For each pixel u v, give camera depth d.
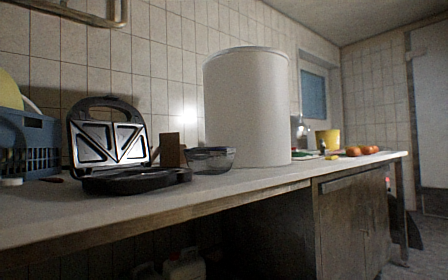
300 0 2.260
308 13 2.494
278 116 0.874
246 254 1.188
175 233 1.510
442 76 2.481
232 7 1.982
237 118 0.845
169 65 1.551
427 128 2.577
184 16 1.653
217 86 0.889
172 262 1.049
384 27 2.864
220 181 0.564
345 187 1.048
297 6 2.358
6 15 1.030
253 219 1.149
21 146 0.672
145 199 0.398
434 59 2.532
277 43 2.391
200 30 1.741
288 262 0.984
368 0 2.297
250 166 0.832
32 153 0.722
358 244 1.109
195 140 1.655
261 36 2.222
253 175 0.650
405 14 2.580
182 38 1.631
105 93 1.280
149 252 1.391
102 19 1.211
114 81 1.315
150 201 0.388
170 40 1.567
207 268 1.644
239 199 0.570
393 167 2.905
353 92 3.282
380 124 3.018
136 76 1.400
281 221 1.014
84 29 1.229
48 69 1.118
